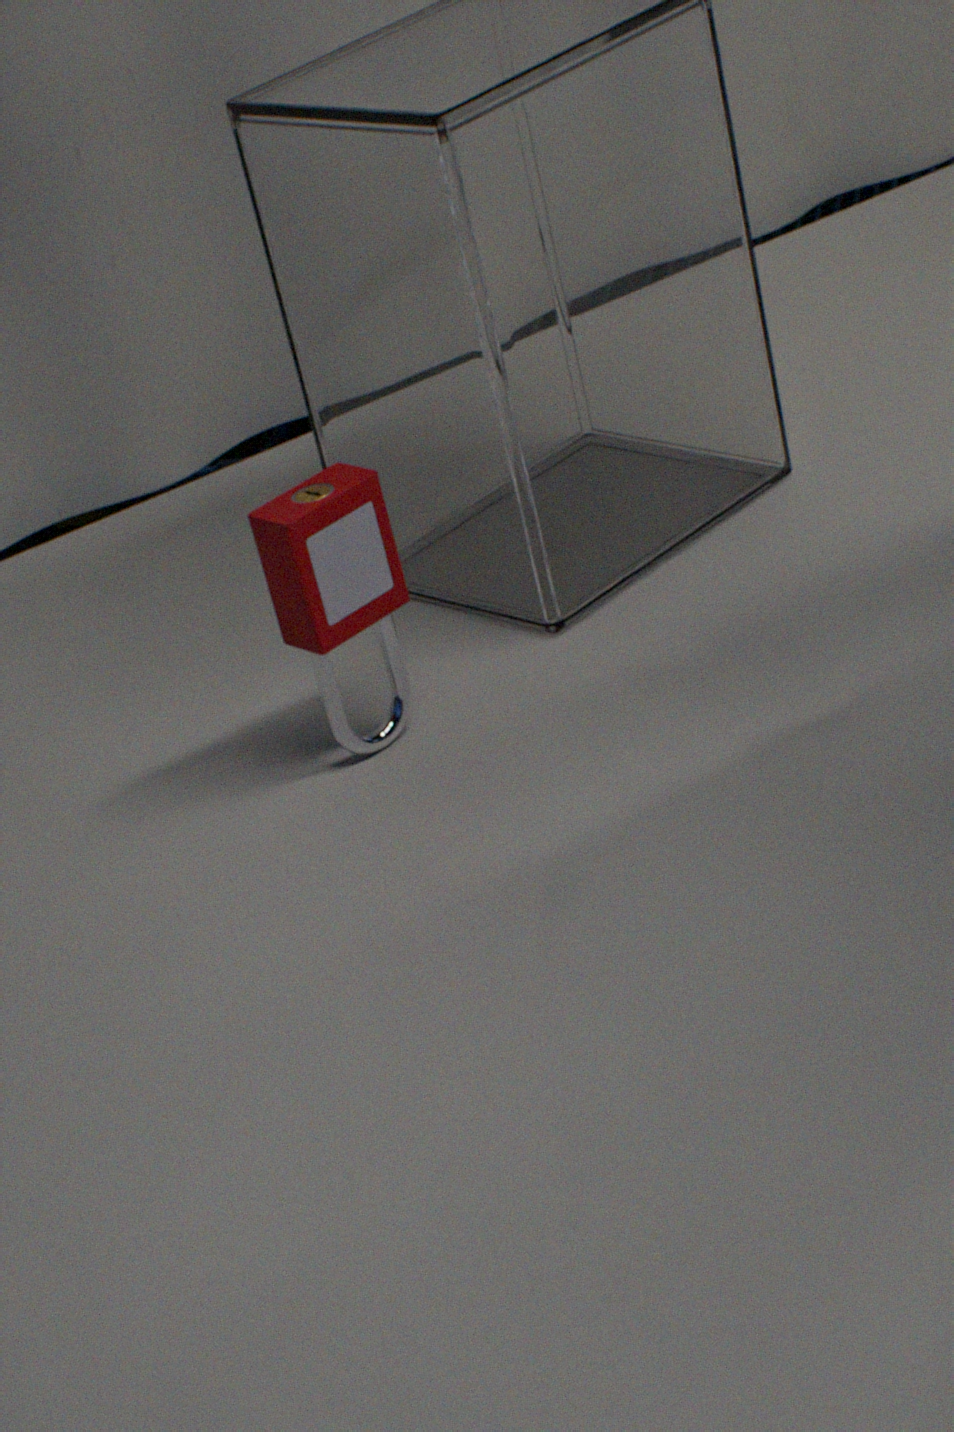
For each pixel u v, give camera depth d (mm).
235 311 1041
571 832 739
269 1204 621
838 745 748
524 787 766
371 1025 677
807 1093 613
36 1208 640
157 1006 707
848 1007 639
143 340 1011
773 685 787
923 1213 568
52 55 957
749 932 676
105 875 776
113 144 984
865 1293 550
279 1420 556
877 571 837
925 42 1143
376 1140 634
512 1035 659
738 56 1102
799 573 847
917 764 729
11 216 974
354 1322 578
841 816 715
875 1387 526
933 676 770
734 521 892
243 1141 646
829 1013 638
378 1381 560
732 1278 564
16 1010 721
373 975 697
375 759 801
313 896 739
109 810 811
